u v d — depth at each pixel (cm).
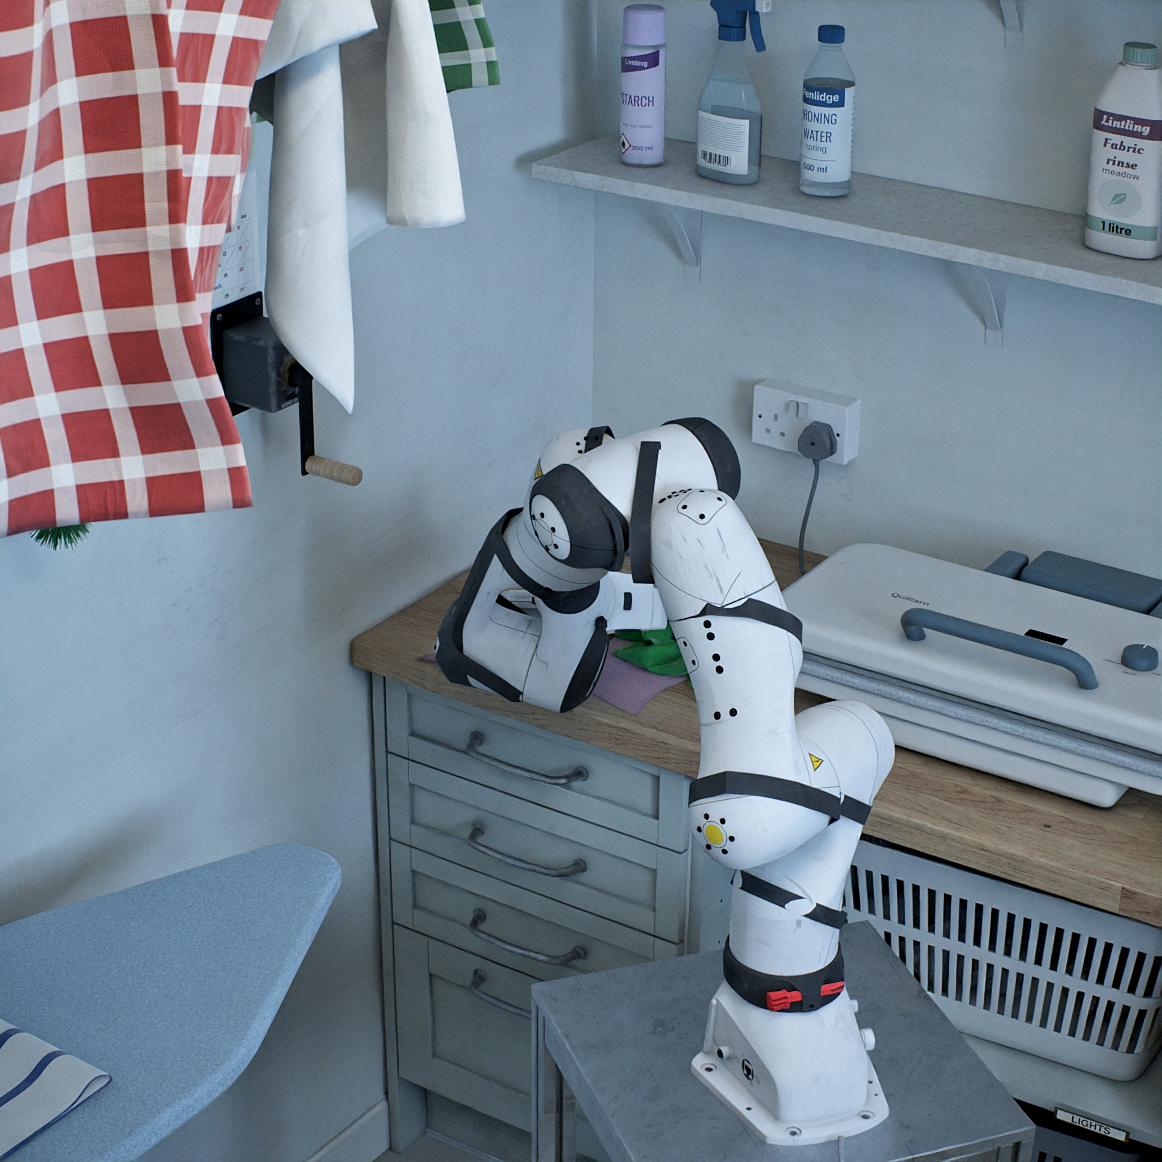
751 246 321.4
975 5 289.8
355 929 327.8
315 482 295.1
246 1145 317.9
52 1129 214.5
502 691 267.5
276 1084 320.5
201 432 103.9
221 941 244.0
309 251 140.4
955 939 285.1
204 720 287.9
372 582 310.9
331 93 138.0
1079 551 309.9
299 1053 323.5
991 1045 290.0
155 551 272.4
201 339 101.7
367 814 323.4
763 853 221.9
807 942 233.2
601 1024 250.3
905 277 309.9
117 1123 215.8
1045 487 309.4
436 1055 335.4
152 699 278.5
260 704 296.8
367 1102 341.8
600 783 298.9
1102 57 282.9
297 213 139.7
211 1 106.9
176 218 100.5
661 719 288.8
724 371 331.3
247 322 273.6
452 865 318.0
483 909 318.9
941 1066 243.4
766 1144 231.8
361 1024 335.2
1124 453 301.0
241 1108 314.7
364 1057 338.1
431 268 304.3
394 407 305.2
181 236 100.5
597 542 228.4
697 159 303.9
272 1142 323.1
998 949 282.2
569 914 309.1
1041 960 301.7
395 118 139.0
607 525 227.8
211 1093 222.6
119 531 266.2
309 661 303.4
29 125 97.1
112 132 100.8
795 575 326.4
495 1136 343.5
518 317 324.3
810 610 284.0
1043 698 266.0
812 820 225.0
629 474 230.2
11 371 101.1
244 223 271.0
